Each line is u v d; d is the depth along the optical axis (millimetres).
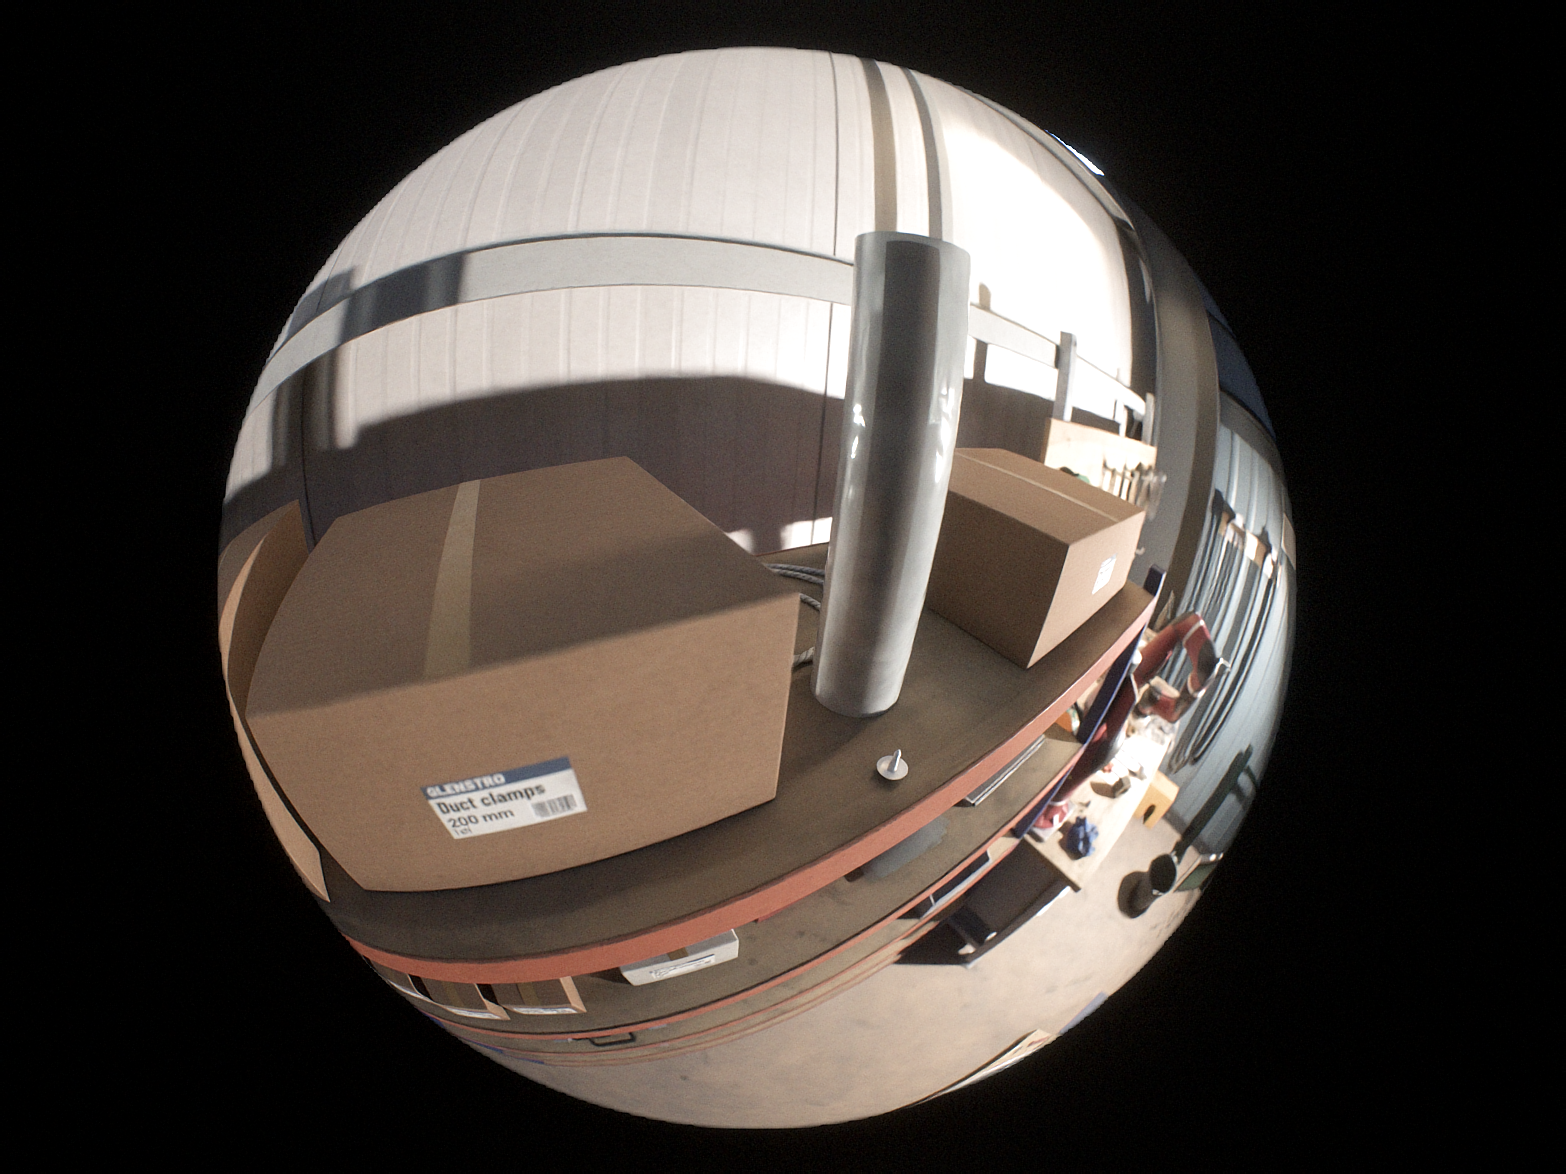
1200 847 1304
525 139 351
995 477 629
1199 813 1460
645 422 748
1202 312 893
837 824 318
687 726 255
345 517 343
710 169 556
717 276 503
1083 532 451
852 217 719
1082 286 1178
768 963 505
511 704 193
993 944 1244
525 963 191
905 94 518
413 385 514
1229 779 1166
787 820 321
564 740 217
